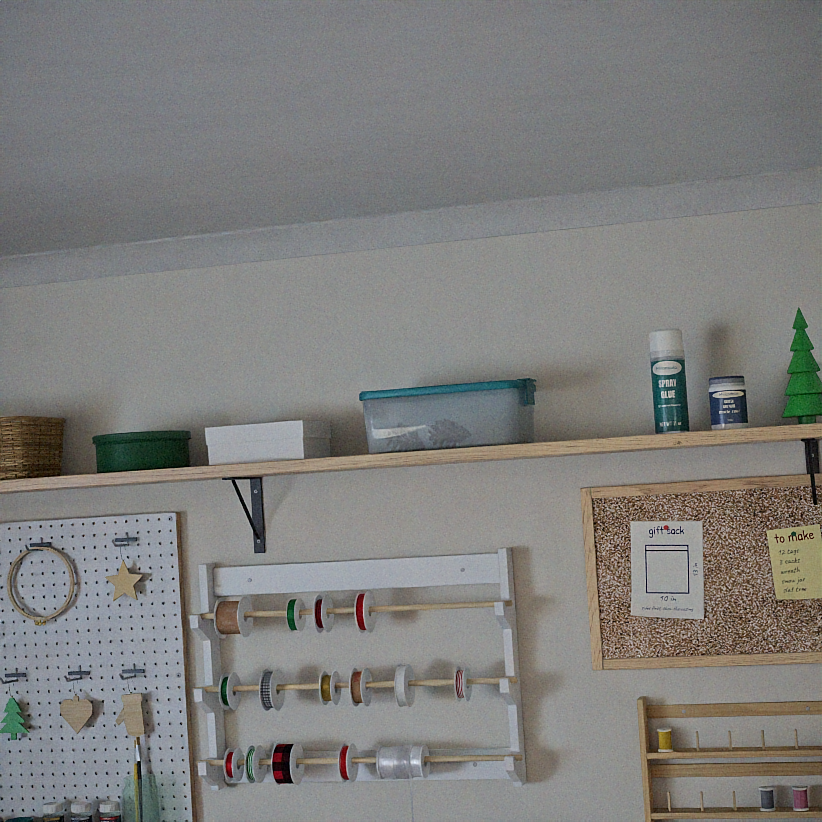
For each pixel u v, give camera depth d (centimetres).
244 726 345.0
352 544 339.8
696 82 238.5
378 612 337.8
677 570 320.0
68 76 213.9
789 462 316.5
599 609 323.8
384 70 220.8
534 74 228.0
